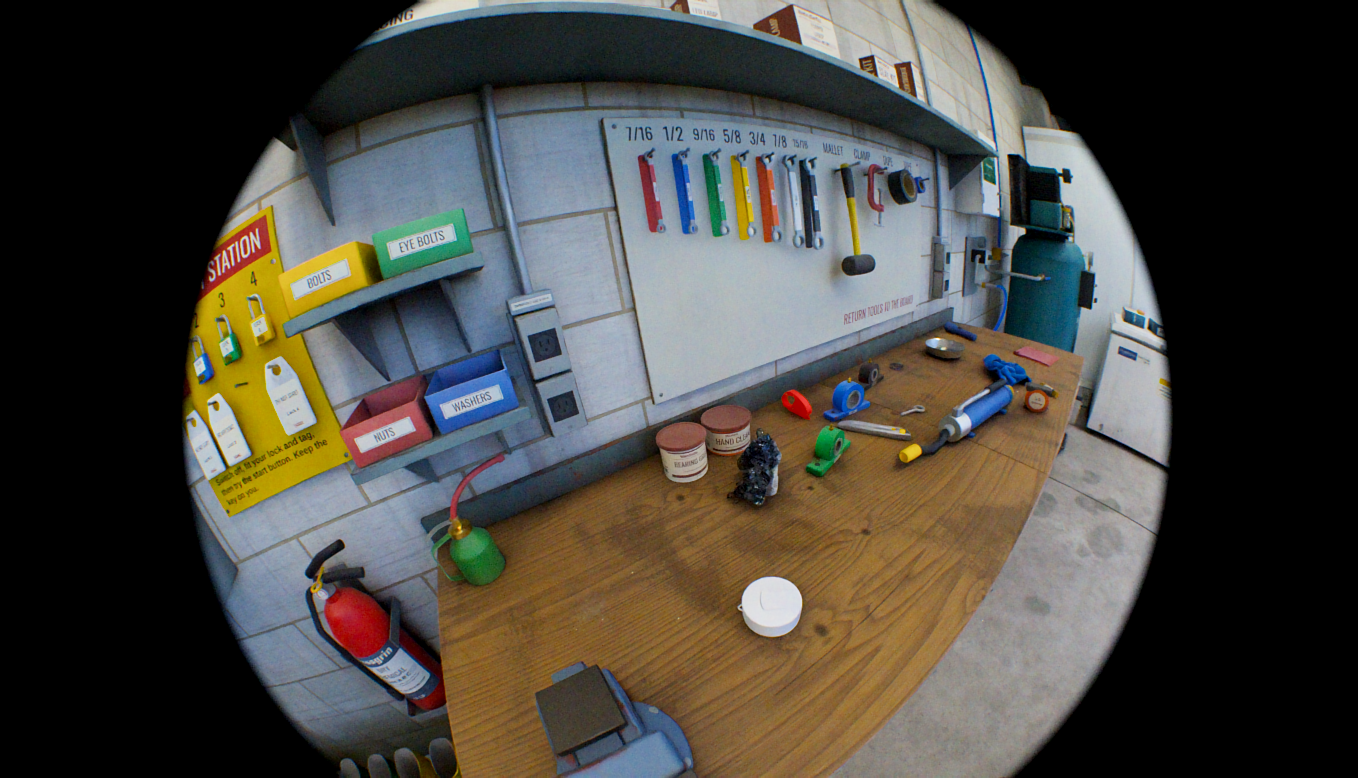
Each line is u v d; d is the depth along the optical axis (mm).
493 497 680
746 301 842
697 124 622
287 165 295
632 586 529
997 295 1910
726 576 523
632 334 741
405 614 666
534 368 603
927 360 1124
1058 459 1643
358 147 361
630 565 567
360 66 206
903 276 1163
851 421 825
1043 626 888
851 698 327
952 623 370
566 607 504
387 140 384
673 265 716
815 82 570
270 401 405
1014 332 1688
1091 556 1020
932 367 1068
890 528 542
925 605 406
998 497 535
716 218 725
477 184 494
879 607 424
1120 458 1425
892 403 902
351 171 373
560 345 613
